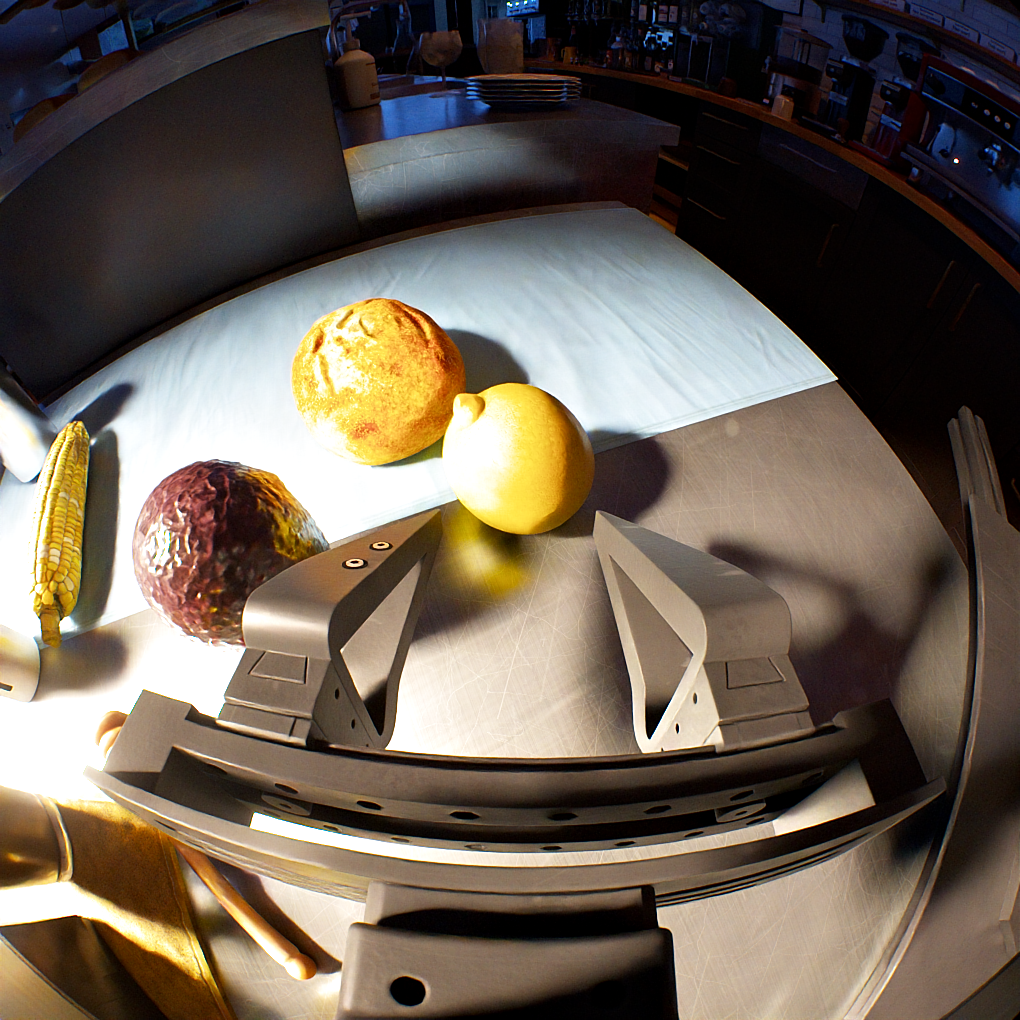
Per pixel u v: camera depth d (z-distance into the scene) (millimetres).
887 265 819
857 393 1140
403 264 348
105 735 129
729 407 250
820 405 254
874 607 180
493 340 283
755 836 132
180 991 75
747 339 287
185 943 95
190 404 271
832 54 710
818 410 251
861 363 1081
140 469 242
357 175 347
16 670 140
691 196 1474
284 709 63
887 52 480
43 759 134
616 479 225
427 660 181
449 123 352
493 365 270
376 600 94
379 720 100
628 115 402
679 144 1415
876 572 190
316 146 280
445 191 399
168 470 239
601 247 357
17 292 207
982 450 198
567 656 180
